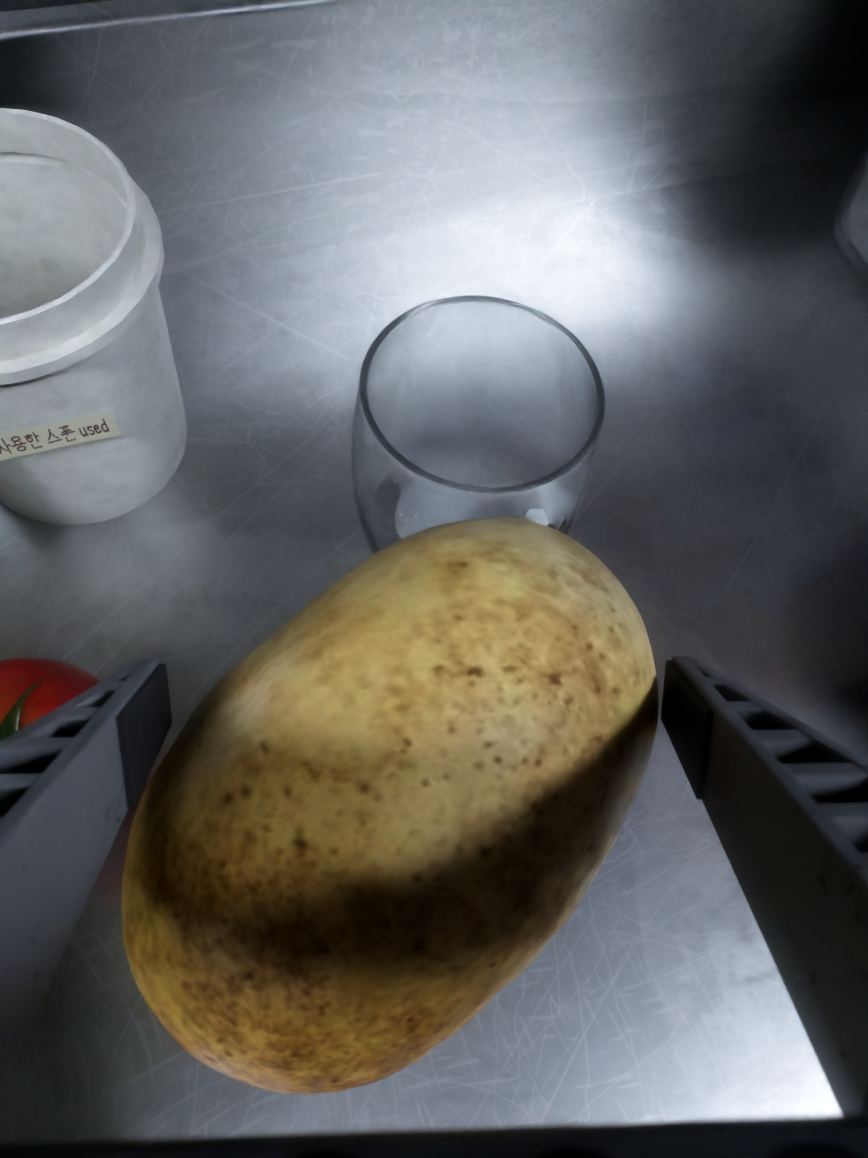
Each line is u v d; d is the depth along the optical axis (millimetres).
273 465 318
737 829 113
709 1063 245
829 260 394
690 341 365
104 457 271
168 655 283
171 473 309
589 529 319
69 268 291
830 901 88
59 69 272
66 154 252
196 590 294
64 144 249
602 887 264
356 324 351
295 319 349
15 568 291
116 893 250
